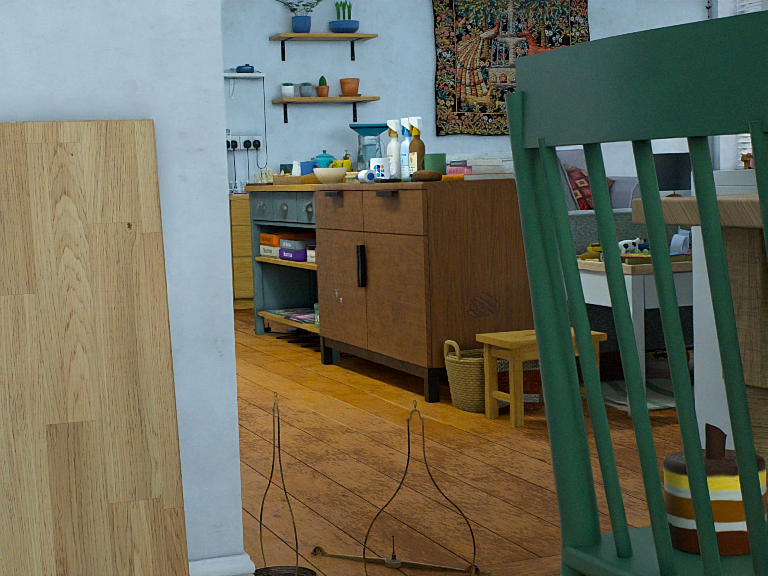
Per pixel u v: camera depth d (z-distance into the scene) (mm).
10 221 2258
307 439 4206
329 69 9092
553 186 1135
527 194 1181
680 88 947
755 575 1001
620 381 4857
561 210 1138
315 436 4250
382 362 5223
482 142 9508
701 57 927
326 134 9111
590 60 1044
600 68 1030
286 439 4219
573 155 9355
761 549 993
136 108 2370
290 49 8991
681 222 1370
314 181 6293
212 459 2455
